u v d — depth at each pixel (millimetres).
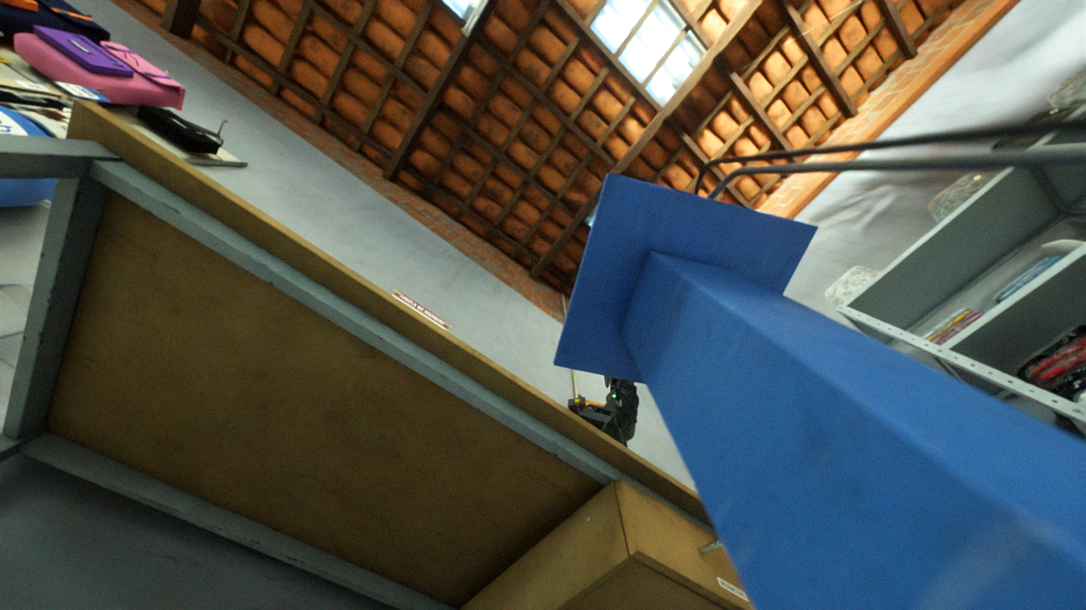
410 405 511
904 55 3035
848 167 203
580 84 2888
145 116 1308
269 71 2554
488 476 565
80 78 1158
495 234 3314
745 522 151
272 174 1719
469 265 2549
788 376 145
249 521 605
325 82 2689
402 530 617
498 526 611
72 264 414
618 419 660
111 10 1986
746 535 149
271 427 529
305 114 2779
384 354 477
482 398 470
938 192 2078
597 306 378
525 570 564
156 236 417
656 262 324
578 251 3577
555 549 535
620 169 3030
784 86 3076
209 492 584
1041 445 113
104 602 486
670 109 2850
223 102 1998
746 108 3114
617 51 2787
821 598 113
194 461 557
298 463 557
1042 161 124
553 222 3491
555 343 2444
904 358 180
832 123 3240
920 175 2249
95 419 526
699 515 596
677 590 443
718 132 3210
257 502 593
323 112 2708
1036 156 125
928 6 2913
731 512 160
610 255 356
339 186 2136
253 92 2442
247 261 397
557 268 3735
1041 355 1097
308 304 417
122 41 1785
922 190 2173
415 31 2586
